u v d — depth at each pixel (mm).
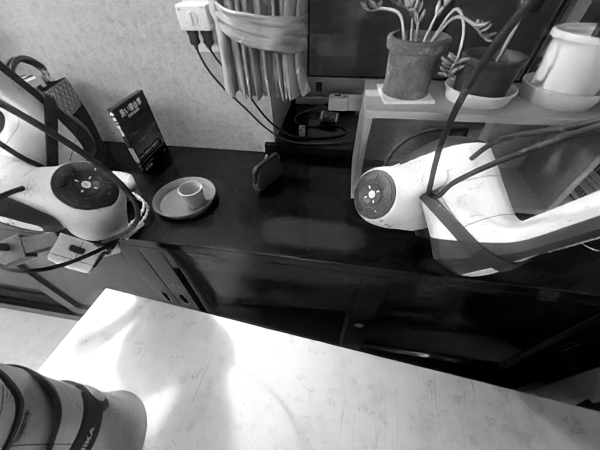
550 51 465
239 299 785
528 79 537
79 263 432
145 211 659
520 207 612
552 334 687
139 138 731
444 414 425
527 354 781
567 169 559
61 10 645
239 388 457
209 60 672
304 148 791
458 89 508
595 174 579
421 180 326
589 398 961
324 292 668
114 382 469
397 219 359
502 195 304
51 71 766
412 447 398
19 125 354
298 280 626
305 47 500
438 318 725
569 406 427
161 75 721
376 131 702
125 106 672
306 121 901
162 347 508
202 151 850
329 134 834
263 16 433
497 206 298
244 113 762
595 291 478
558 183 578
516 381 902
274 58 506
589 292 477
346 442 404
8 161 332
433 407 431
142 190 718
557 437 401
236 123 790
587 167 516
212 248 573
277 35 451
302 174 749
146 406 443
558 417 418
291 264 566
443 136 259
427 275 514
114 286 875
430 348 884
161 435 416
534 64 729
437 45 442
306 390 453
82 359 497
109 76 748
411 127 678
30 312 1244
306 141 808
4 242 423
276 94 558
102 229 392
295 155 818
